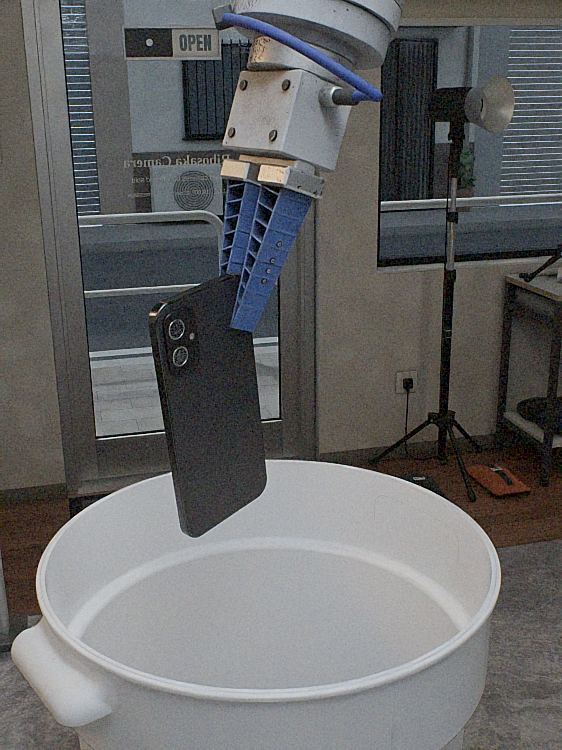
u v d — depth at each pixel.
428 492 0.690
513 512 3.008
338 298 3.209
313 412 3.386
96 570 0.689
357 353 3.292
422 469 3.365
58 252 2.975
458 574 0.668
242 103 0.524
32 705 0.916
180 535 0.753
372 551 0.749
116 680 0.491
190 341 0.507
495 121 2.888
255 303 0.528
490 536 2.848
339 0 0.472
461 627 0.645
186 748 0.483
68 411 3.145
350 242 3.157
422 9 3.032
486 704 0.906
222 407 0.543
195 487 0.542
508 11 3.109
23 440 3.073
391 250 8.790
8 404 3.023
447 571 0.683
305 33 0.488
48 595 0.592
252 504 0.766
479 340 3.404
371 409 3.376
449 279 3.093
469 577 0.649
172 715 0.479
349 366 3.300
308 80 0.489
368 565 0.741
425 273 3.265
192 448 0.532
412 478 3.163
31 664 0.528
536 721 0.880
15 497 3.126
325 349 3.255
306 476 0.755
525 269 3.363
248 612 0.781
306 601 0.776
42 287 2.936
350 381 3.319
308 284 3.228
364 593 0.749
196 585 0.758
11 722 0.891
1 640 1.007
